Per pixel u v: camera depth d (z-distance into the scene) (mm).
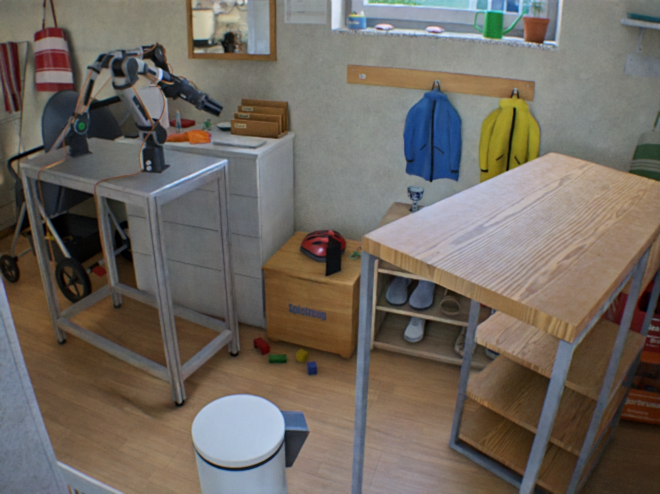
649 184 1570
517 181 1543
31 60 3021
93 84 2114
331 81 2452
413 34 2228
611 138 2117
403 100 2372
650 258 1282
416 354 2445
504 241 1164
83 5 2751
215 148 2318
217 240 2495
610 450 1874
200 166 2014
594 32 1991
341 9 2435
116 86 1734
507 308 956
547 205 1371
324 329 2401
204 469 1367
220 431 1395
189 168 1992
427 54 2261
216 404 1498
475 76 2209
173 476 1777
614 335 1734
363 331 1262
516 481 1741
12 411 649
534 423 1677
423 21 2380
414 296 2382
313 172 2652
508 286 984
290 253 2498
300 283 2354
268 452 1353
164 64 2320
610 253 1115
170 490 1720
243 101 2579
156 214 1799
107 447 1874
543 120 2194
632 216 1318
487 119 2201
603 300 974
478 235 1190
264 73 2547
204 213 2464
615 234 1209
